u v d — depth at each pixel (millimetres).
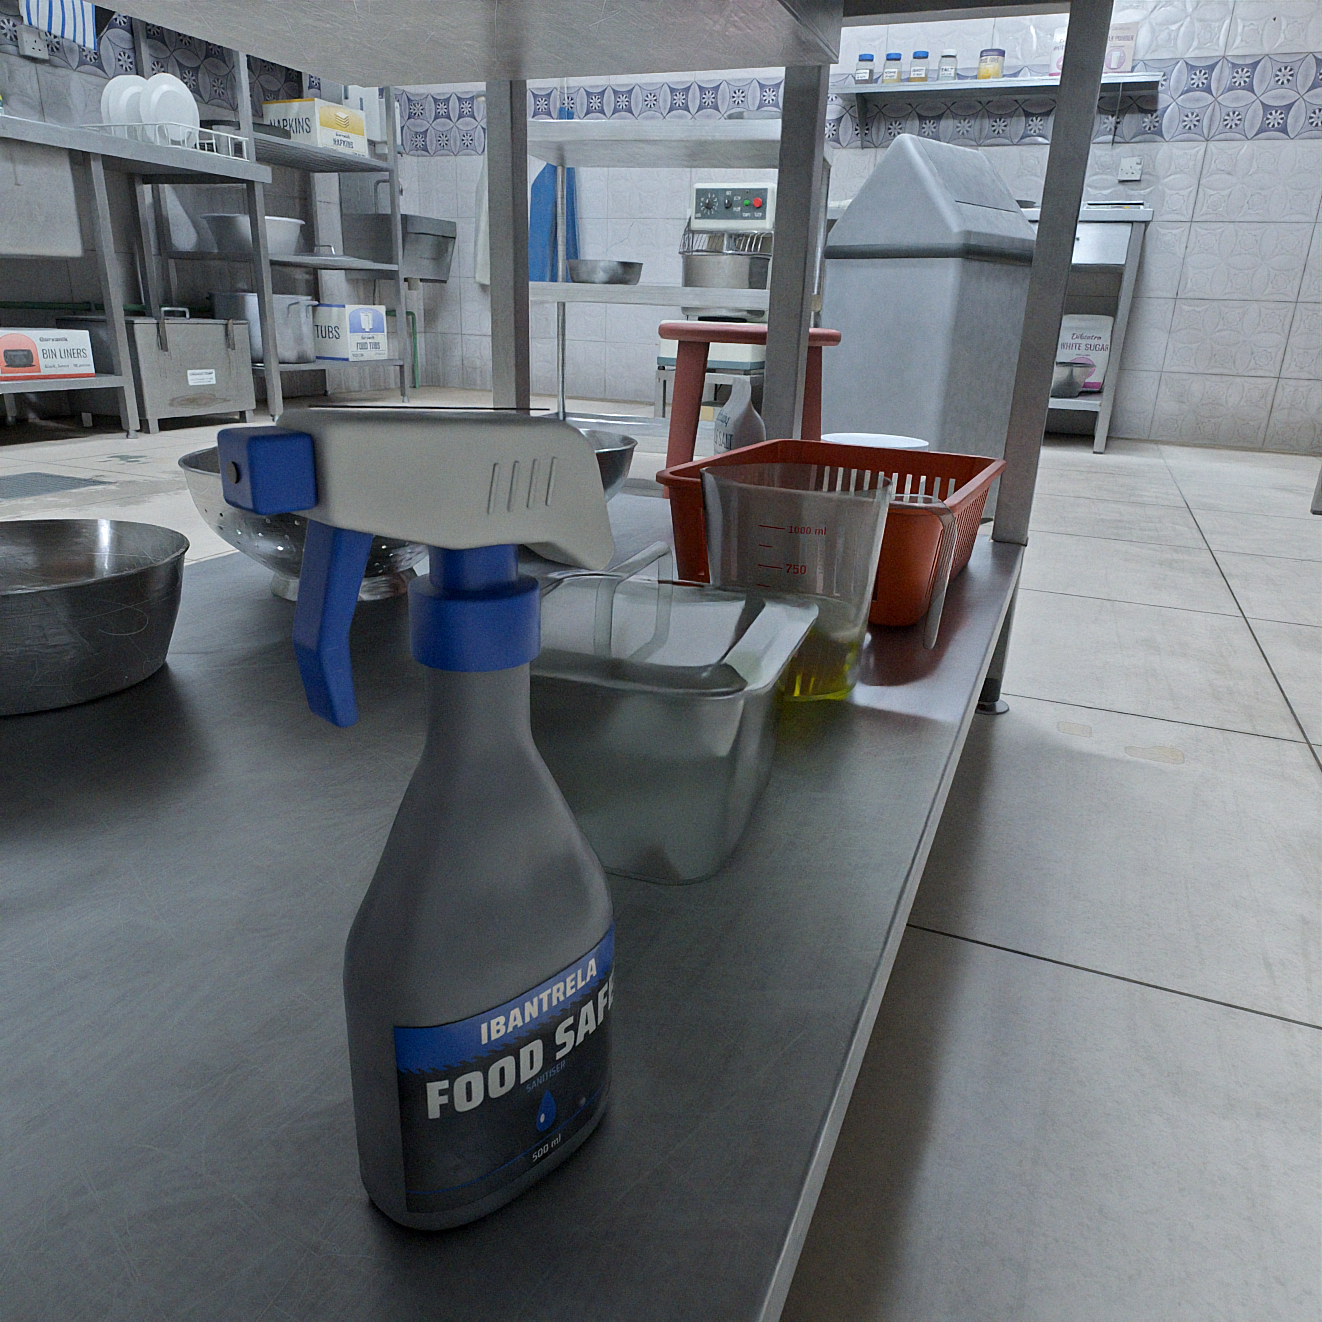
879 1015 703
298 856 462
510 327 1351
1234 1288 512
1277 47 3824
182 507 2261
